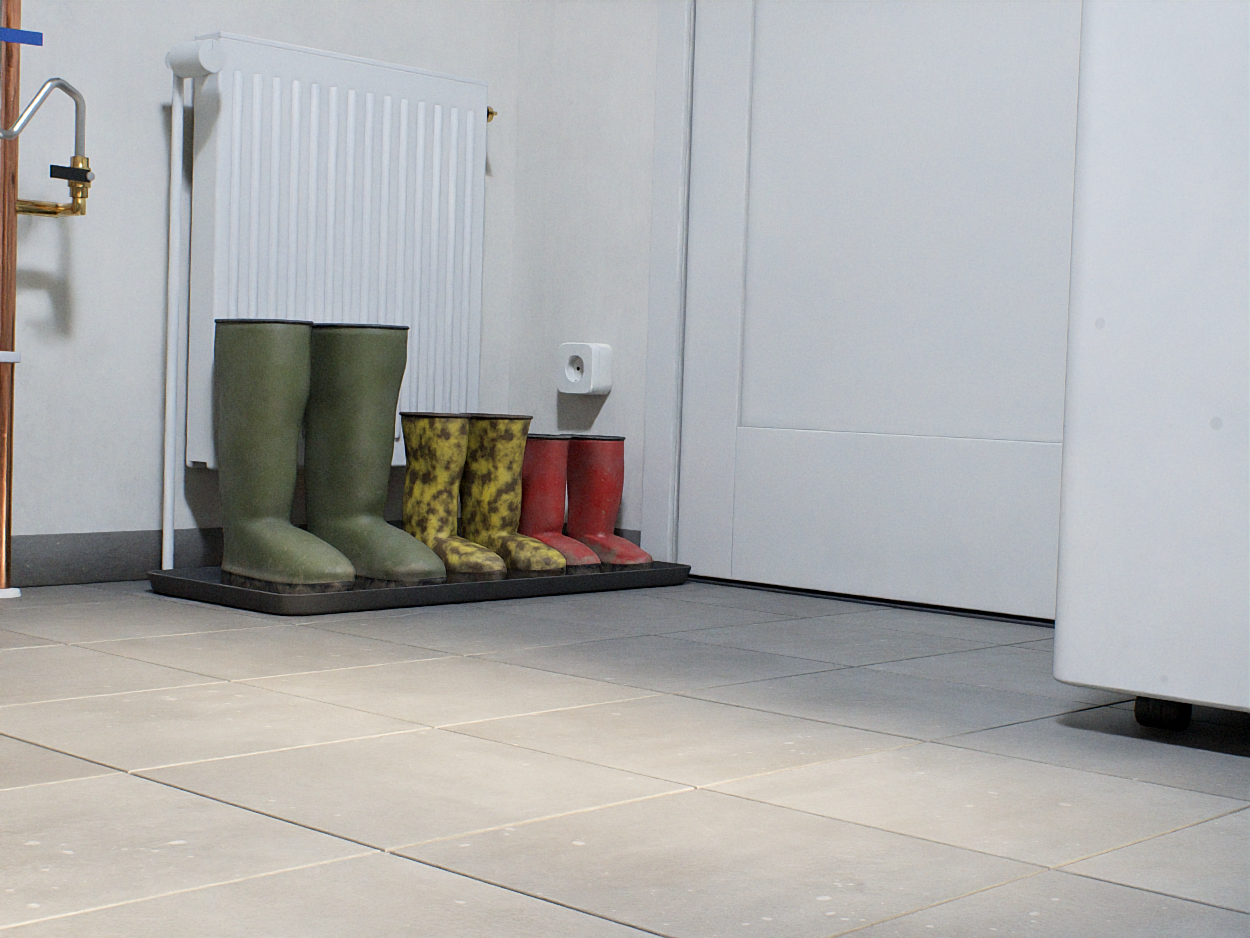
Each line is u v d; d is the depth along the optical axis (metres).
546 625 2.312
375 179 2.810
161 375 2.673
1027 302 2.488
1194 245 1.612
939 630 2.389
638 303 2.952
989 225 2.528
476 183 2.955
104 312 2.602
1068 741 1.649
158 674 1.849
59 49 2.532
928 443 2.586
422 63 2.987
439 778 1.411
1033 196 2.481
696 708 1.754
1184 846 1.275
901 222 2.626
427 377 2.902
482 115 2.957
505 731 1.608
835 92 2.702
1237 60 1.584
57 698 1.698
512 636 2.203
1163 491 1.634
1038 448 2.468
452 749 1.523
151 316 2.656
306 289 2.728
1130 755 1.594
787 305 2.766
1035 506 2.472
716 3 2.842
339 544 2.574
